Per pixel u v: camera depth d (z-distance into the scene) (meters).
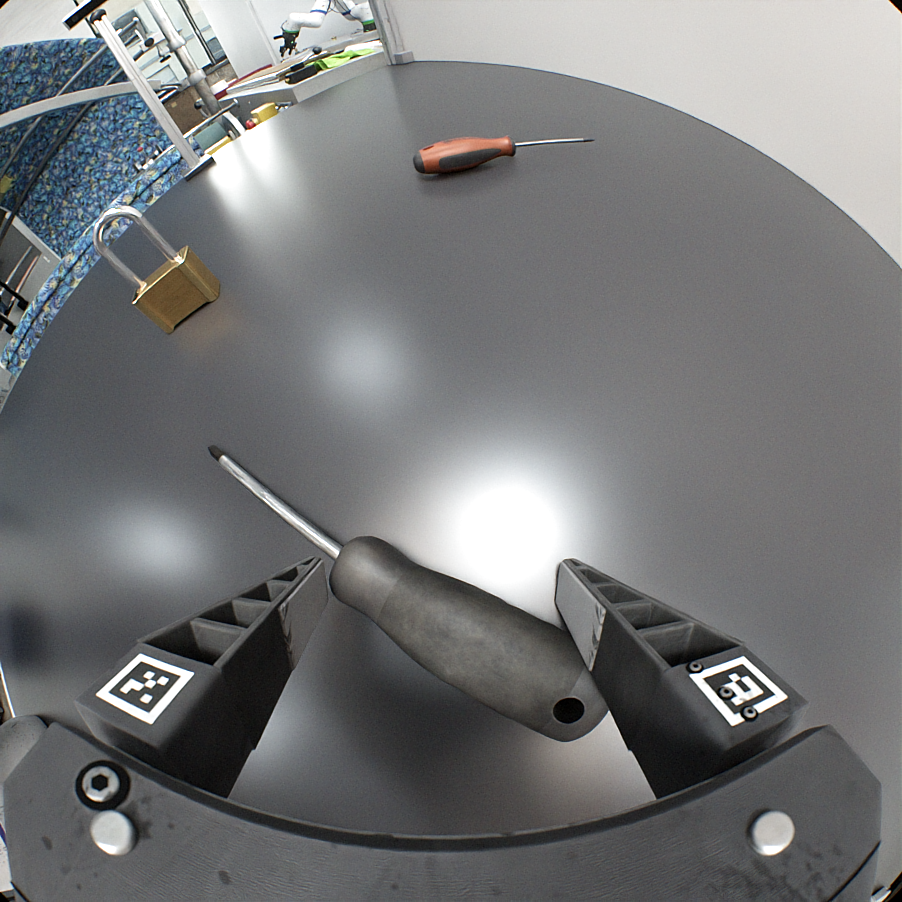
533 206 0.191
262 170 0.299
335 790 0.104
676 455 0.129
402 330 0.171
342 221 0.217
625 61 0.230
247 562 0.145
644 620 0.079
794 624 0.094
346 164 0.255
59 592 0.162
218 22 0.875
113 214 0.122
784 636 0.094
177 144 0.325
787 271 0.149
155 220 0.344
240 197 0.280
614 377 0.145
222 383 0.183
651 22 0.155
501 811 0.093
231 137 0.517
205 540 0.152
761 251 0.157
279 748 0.113
